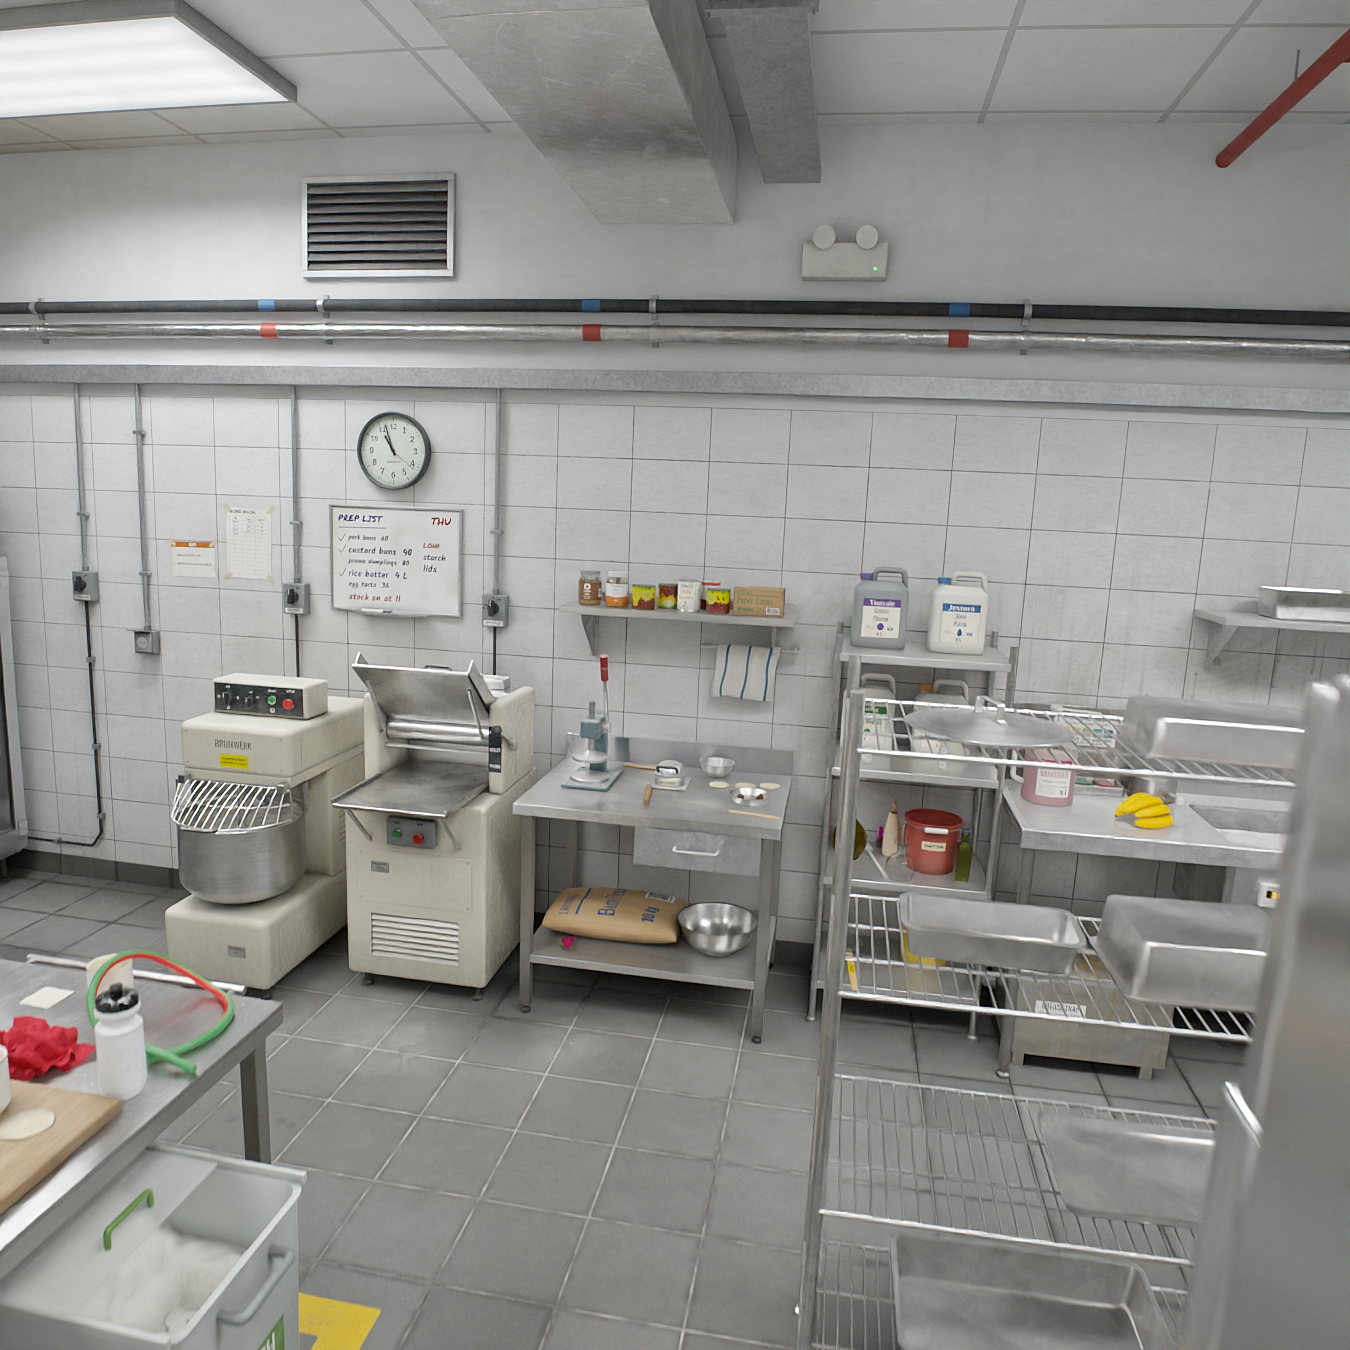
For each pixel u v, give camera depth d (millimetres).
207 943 3464
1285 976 362
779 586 3747
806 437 3638
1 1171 1398
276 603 4127
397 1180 2613
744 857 3246
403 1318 2163
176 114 3548
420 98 3351
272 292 3905
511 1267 2329
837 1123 2947
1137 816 3157
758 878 3955
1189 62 2813
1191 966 1616
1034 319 3434
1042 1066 3297
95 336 4010
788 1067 3239
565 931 3604
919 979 3555
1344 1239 302
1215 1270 399
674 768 3530
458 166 3695
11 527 4296
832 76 3051
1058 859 3732
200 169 3873
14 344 4146
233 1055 1809
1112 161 3306
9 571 4335
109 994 1610
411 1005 3530
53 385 4145
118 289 4020
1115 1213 1680
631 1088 3085
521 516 3879
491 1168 2680
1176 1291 2068
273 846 3455
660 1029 3445
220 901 3443
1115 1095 3139
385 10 2731
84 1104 1567
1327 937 331
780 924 3971
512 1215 2504
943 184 3412
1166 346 3312
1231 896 2973
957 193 3409
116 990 1605
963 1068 3270
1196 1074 3273
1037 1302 2025
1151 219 3315
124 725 4359
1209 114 3165
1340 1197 307
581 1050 3290
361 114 3510
